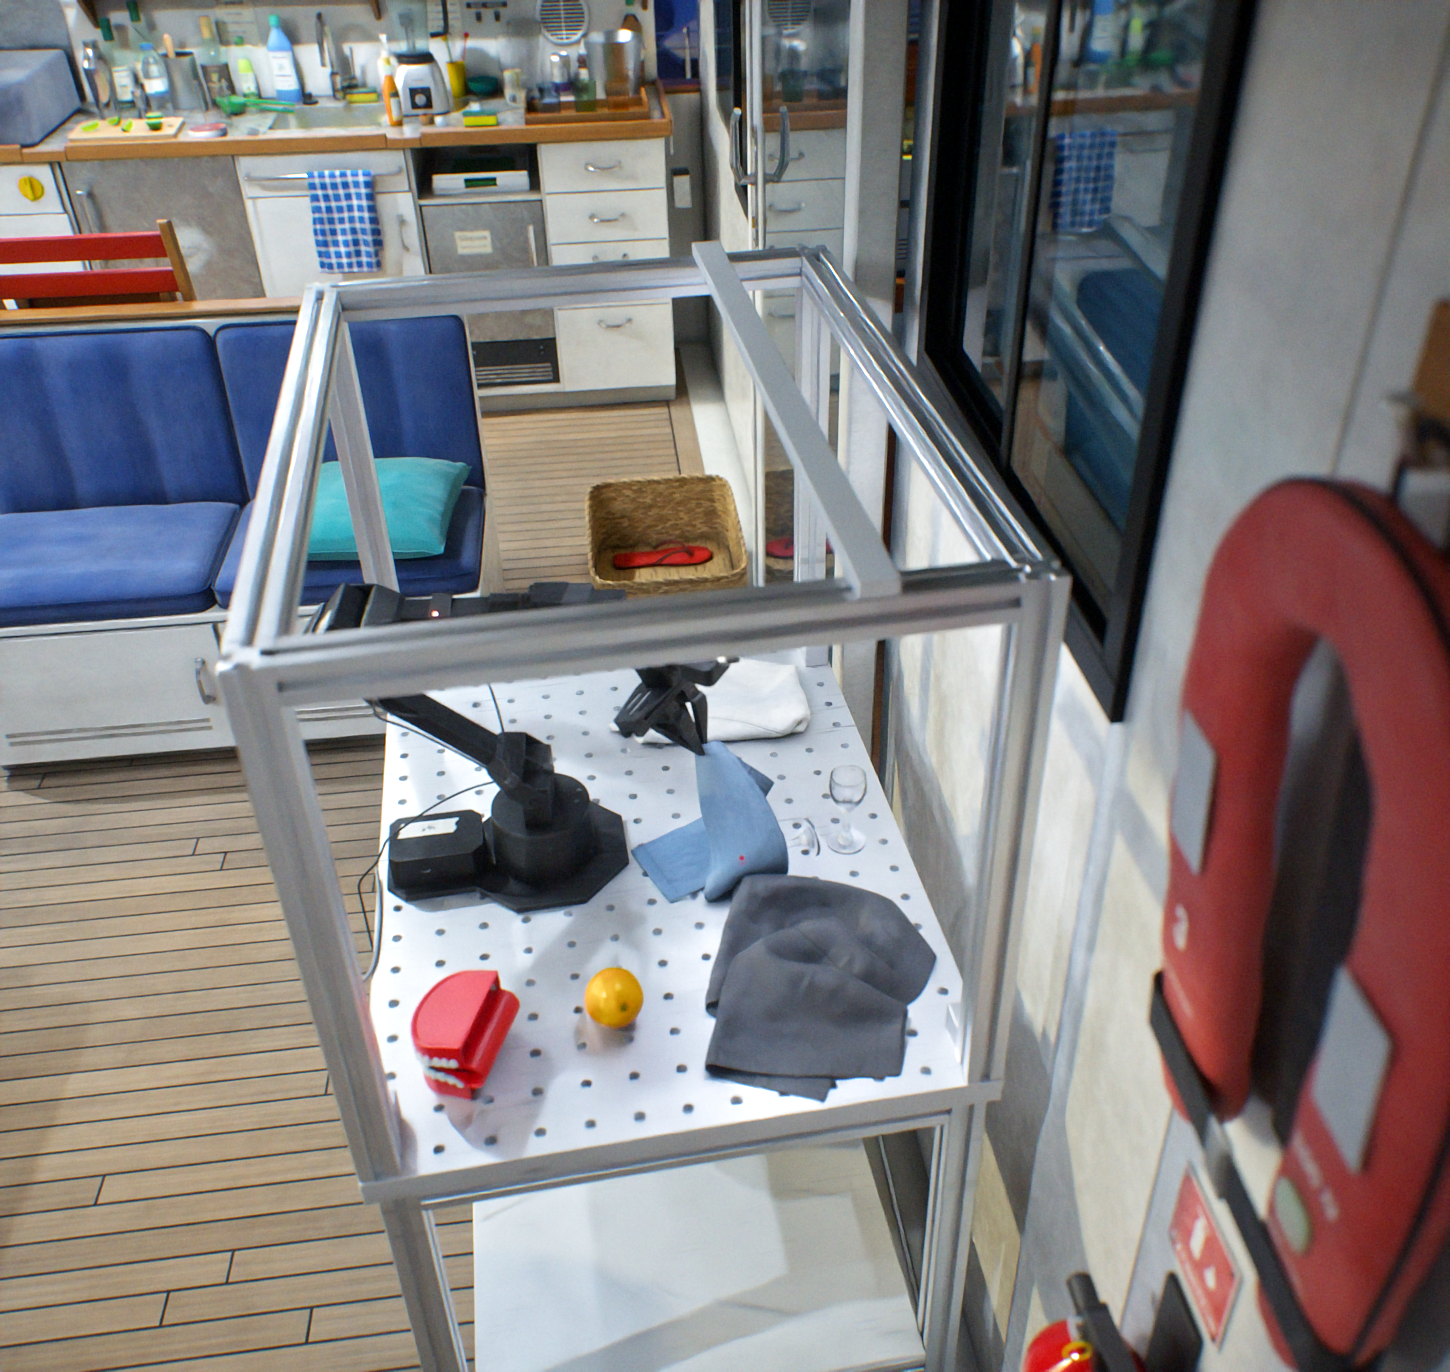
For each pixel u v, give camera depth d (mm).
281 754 1055
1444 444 608
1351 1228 716
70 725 3018
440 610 1518
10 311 3054
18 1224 2186
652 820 1790
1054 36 1202
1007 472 1441
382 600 1525
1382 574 610
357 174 4119
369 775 3086
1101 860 1253
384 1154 1337
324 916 1155
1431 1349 782
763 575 3222
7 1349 2021
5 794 3063
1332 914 783
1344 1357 775
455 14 4464
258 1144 2292
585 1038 1497
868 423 1928
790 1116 1413
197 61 4467
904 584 1096
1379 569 613
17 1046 2478
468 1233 2147
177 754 3163
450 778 1872
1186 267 950
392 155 4151
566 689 2039
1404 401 594
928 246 1665
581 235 4342
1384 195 733
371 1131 1329
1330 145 782
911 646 1997
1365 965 665
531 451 4449
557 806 1691
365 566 1894
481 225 4330
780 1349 1747
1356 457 778
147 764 3140
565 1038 1497
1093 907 1286
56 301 3117
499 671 1047
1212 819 850
